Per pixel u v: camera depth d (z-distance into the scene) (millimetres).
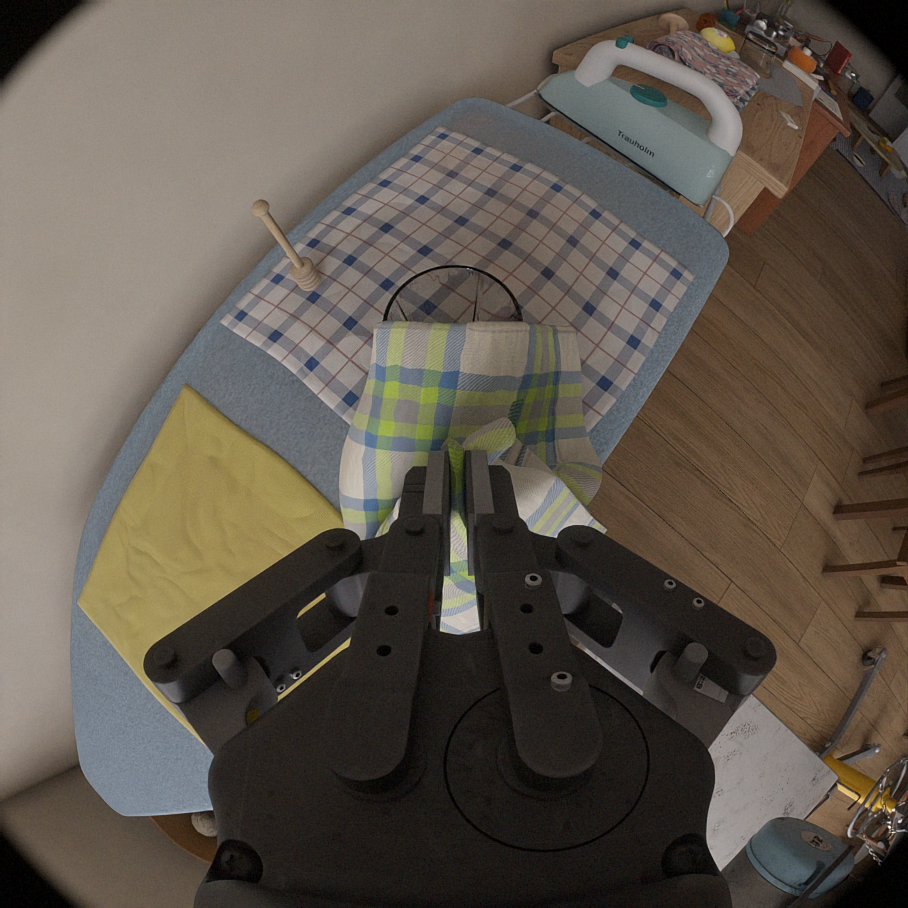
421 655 65
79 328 236
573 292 321
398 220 337
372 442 222
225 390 321
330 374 318
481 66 383
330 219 341
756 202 1095
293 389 318
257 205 222
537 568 88
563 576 94
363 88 301
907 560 659
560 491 162
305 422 314
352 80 282
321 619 99
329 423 313
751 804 223
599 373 311
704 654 64
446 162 347
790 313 1208
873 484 1097
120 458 317
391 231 336
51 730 393
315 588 85
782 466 1131
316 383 317
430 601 77
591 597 100
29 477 250
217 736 57
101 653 290
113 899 227
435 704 61
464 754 53
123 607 297
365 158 392
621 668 86
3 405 191
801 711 989
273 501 306
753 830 215
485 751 53
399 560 91
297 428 313
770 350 1189
